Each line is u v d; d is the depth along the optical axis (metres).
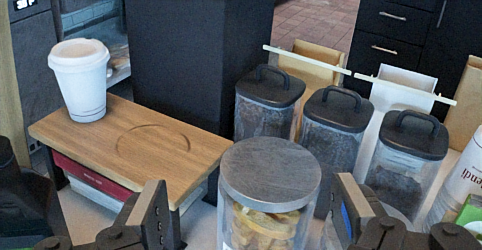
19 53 1.648
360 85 2.667
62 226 0.502
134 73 0.727
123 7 3.184
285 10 4.309
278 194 0.474
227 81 0.655
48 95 1.871
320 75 0.683
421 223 0.678
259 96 0.606
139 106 0.696
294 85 0.643
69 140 0.602
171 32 0.638
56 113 0.660
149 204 0.139
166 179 0.548
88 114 0.634
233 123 0.735
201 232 0.633
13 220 0.424
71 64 0.569
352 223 0.131
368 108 0.600
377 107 0.659
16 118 0.602
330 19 4.181
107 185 0.572
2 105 0.564
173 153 0.596
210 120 0.690
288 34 3.721
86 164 0.578
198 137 0.633
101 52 0.597
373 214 0.127
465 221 0.431
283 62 0.709
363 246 0.110
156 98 0.730
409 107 0.633
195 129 0.651
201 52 0.628
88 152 0.582
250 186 0.482
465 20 2.149
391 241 0.111
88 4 1.932
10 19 1.559
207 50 0.620
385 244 0.110
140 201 0.141
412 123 0.574
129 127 0.642
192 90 0.676
